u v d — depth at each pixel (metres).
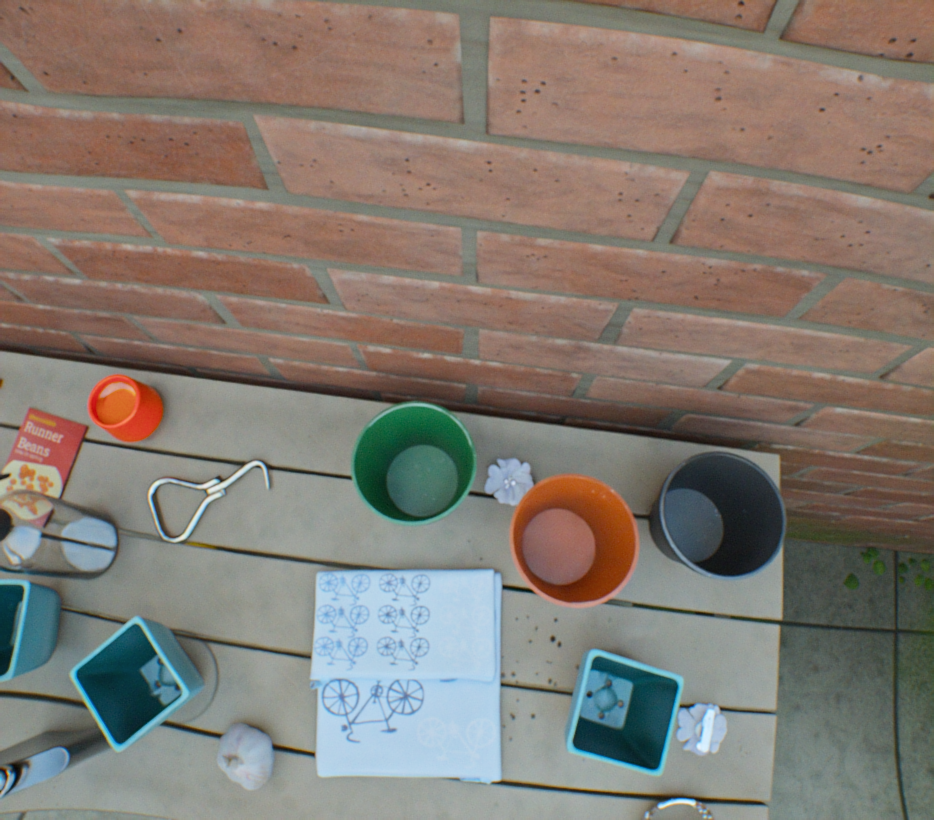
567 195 0.331
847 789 1.252
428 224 0.379
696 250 0.370
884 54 0.219
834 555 1.404
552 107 0.273
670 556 0.629
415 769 0.582
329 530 0.660
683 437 0.745
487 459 0.687
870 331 0.435
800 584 1.383
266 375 0.723
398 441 0.658
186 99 0.297
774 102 0.252
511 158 0.309
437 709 0.602
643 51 0.238
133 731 0.542
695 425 0.691
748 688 0.624
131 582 0.637
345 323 0.541
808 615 1.363
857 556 1.404
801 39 0.220
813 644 1.345
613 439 0.699
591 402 0.663
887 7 0.202
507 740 0.604
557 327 0.488
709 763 0.601
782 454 0.753
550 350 0.537
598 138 0.287
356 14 0.238
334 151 0.321
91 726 0.591
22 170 0.363
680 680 0.543
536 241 0.379
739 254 0.368
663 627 0.640
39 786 0.575
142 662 0.605
